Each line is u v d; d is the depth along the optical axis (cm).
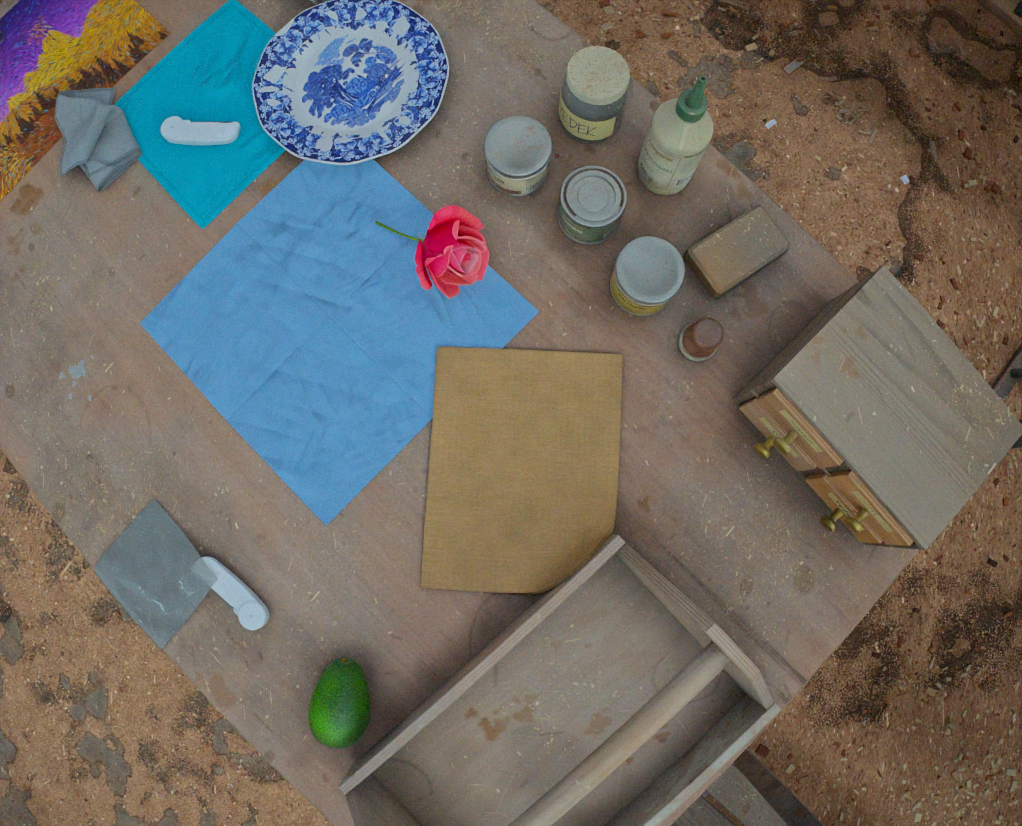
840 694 156.5
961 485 72.4
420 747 82.4
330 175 91.5
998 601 159.2
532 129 85.7
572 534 85.0
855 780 153.3
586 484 86.4
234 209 91.1
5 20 95.3
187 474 87.0
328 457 87.2
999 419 73.2
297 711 83.7
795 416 74.5
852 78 175.2
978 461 72.7
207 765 154.8
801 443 78.3
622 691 83.2
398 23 92.3
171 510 86.5
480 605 85.3
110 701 156.3
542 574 84.0
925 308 167.0
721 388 88.4
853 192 171.2
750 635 84.8
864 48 175.7
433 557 85.5
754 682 64.9
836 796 152.8
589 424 87.4
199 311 89.4
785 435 81.1
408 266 90.0
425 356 88.7
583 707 83.0
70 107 90.0
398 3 92.2
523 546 85.5
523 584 84.2
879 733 154.8
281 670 84.3
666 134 78.5
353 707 78.0
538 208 91.1
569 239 90.6
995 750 153.4
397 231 90.1
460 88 93.1
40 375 88.5
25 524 161.2
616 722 82.8
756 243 87.4
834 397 73.5
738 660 63.7
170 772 154.4
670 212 91.0
